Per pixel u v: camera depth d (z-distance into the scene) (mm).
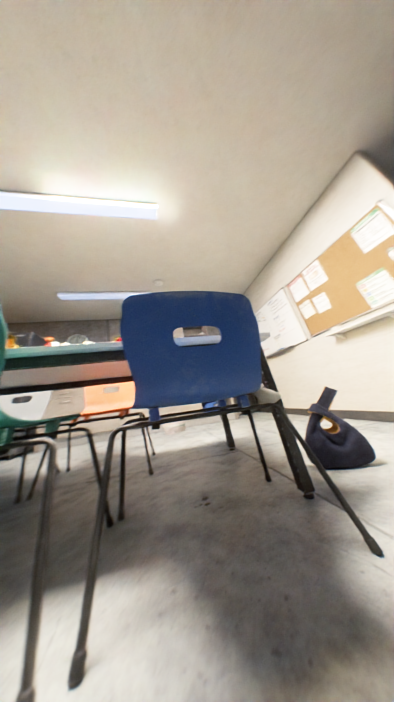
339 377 1854
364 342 1600
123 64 982
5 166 1310
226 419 1387
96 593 411
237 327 563
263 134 1324
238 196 1719
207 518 614
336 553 429
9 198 1441
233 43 964
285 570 405
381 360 1497
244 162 1471
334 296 1788
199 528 572
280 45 988
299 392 2395
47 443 456
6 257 2028
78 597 407
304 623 311
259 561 435
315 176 1639
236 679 260
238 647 293
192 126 1239
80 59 952
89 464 1441
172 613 352
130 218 1788
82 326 3571
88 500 852
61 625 357
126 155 1338
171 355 503
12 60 931
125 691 263
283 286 2440
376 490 642
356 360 1680
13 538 646
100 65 976
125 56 960
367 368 1602
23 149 1240
